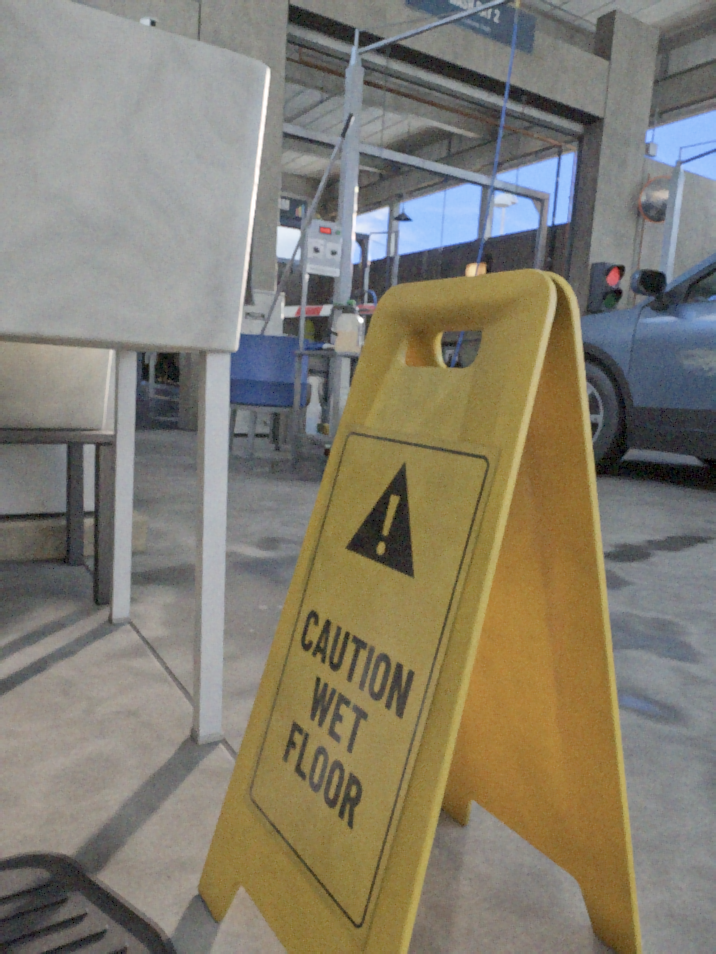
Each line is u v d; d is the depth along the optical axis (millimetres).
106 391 1440
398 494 572
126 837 765
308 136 6420
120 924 638
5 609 1424
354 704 560
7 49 714
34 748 927
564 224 11129
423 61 6370
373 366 640
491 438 502
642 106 7677
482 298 542
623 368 4056
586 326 4313
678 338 3768
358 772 539
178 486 3002
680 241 8348
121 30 762
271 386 4079
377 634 556
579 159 7797
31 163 746
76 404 1404
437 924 671
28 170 746
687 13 8812
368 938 495
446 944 648
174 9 5108
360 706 554
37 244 765
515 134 12153
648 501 3451
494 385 511
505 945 651
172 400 10234
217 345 891
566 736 627
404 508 562
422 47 6189
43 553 1773
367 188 16128
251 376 4073
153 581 1670
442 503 528
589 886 657
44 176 755
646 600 1778
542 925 678
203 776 888
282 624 670
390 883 489
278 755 629
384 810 508
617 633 1519
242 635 1368
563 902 710
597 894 650
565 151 11297
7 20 709
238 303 901
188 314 864
